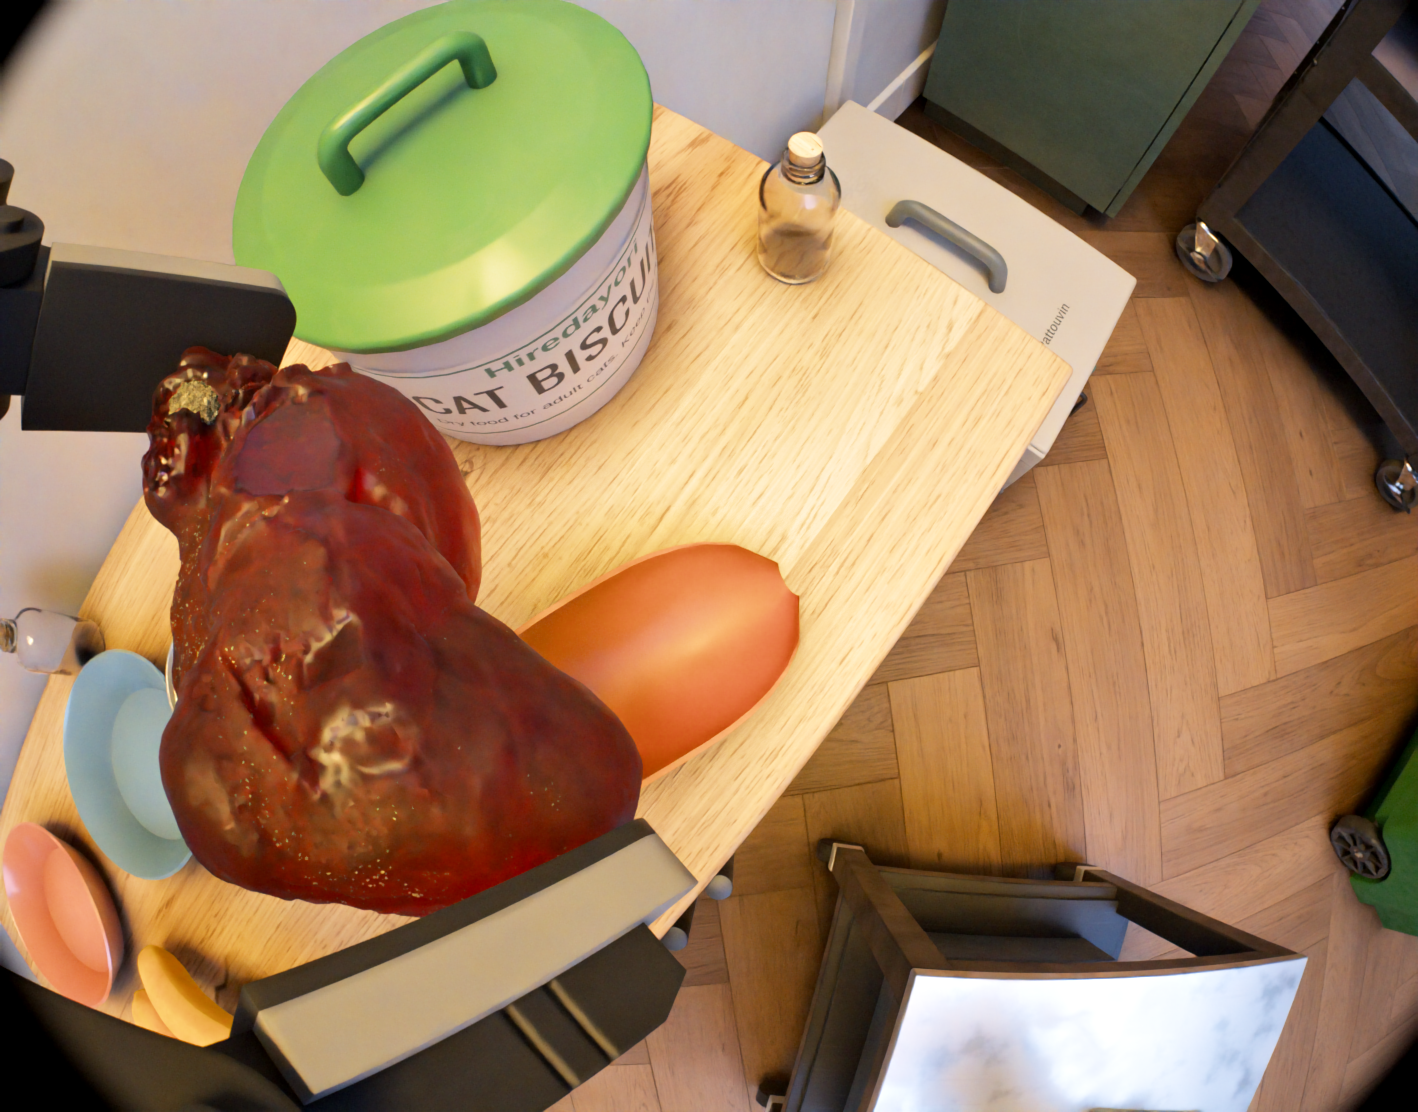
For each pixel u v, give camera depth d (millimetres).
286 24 299
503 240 242
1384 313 1024
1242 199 994
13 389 59
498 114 253
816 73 926
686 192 429
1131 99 917
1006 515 1153
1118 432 1179
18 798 353
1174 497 1156
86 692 342
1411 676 1076
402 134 253
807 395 403
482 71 248
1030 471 1167
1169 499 1155
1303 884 1007
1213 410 1186
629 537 389
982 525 1150
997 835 1056
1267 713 1078
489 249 242
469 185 247
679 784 365
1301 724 1071
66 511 355
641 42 589
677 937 563
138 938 337
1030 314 897
